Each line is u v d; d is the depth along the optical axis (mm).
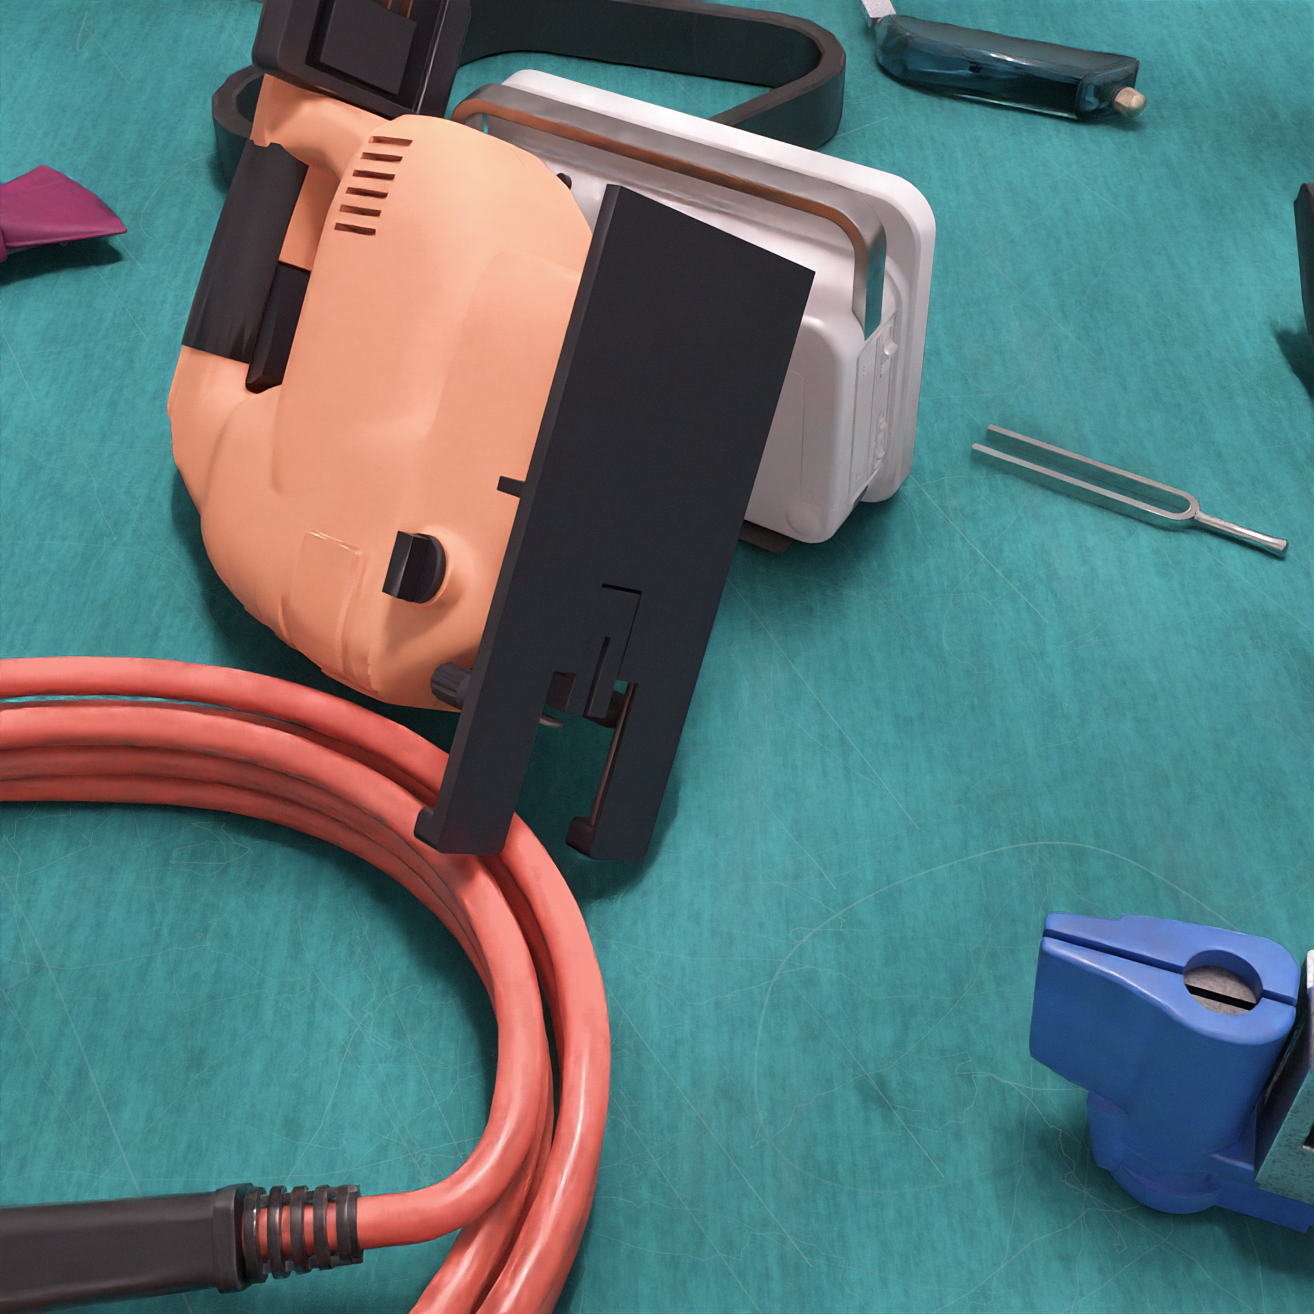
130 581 588
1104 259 725
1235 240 734
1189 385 661
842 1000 466
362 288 495
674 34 831
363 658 477
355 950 479
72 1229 375
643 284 430
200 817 514
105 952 480
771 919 486
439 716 542
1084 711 541
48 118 820
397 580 458
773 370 470
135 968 476
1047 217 749
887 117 813
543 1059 416
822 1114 442
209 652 563
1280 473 623
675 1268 413
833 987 469
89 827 512
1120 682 550
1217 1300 406
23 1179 431
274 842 507
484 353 462
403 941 481
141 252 735
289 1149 436
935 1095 446
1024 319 694
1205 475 623
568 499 432
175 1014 465
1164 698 545
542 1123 418
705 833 508
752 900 490
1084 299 704
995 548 596
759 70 829
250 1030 461
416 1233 385
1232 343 681
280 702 493
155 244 740
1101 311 697
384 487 476
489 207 479
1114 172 775
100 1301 375
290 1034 460
